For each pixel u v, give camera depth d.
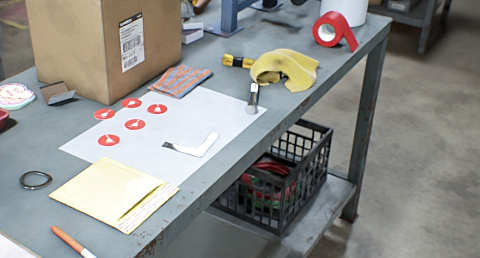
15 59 3.629
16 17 4.171
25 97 1.498
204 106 1.518
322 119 3.184
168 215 1.158
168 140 1.379
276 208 2.066
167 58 1.668
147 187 1.214
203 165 1.302
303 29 1.972
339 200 2.302
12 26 4.039
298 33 1.942
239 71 1.694
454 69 3.763
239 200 2.263
